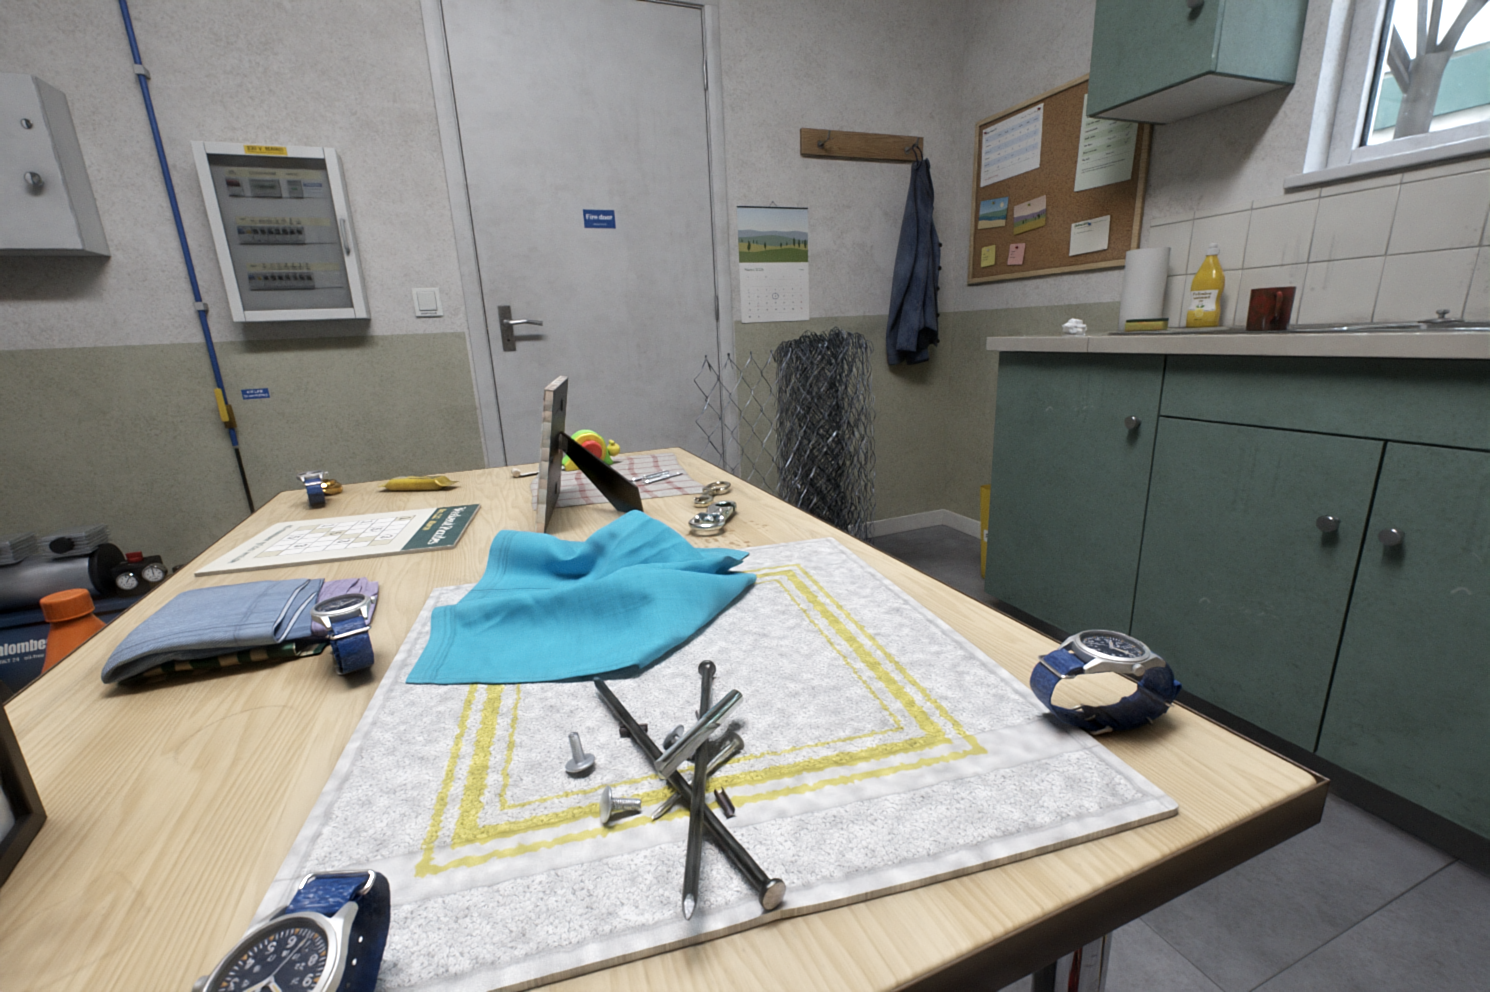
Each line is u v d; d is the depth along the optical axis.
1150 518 1.490
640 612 0.479
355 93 1.870
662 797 0.313
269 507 0.955
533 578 0.601
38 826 0.316
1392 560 1.093
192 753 0.373
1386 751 1.137
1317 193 1.572
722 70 2.236
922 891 0.260
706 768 0.314
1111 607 1.621
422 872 0.276
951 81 2.573
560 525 0.794
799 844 0.282
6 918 0.268
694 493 0.916
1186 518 1.412
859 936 0.243
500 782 0.330
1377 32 1.508
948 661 0.427
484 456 2.233
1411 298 1.441
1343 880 1.084
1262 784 0.310
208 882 0.281
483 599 0.505
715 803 0.308
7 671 1.611
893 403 2.822
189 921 0.262
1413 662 1.086
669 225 2.291
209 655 0.459
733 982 0.228
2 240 1.567
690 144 2.255
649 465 1.126
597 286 2.247
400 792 0.326
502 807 0.312
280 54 1.788
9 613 1.650
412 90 1.919
